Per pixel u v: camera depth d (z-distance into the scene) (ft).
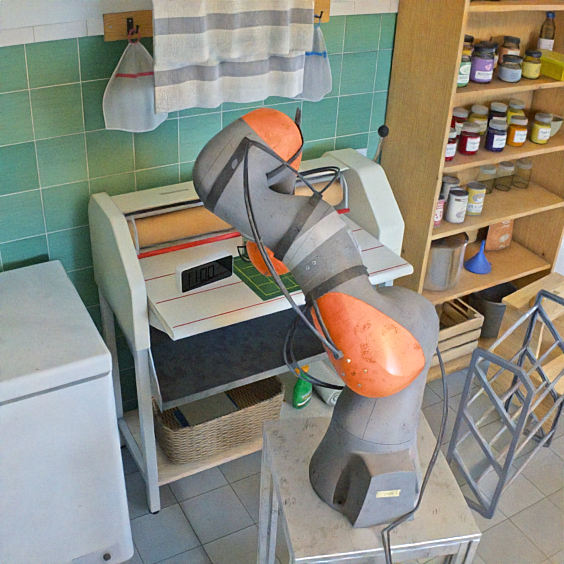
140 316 6.230
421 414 5.345
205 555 7.246
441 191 9.003
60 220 6.942
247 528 7.577
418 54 7.522
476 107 8.601
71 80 6.307
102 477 6.237
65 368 5.458
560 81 8.042
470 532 4.393
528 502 7.984
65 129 6.510
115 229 6.158
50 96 6.282
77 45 6.174
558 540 7.506
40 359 5.507
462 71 7.372
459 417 7.516
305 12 5.789
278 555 7.288
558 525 7.689
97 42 6.252
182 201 7.075
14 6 5.729
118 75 6.355
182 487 8.036
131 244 6.172
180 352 7.227
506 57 7.709
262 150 4.050
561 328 9.507
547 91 9.107
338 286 3.929
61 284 6.452
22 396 5.438
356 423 4.306
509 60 7.693
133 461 8.341
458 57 7.018
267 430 5.142
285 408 8.541
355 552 4.250
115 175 7.004
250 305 6.131
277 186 4.428
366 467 4.251
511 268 9.606
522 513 7.842
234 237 6.925
